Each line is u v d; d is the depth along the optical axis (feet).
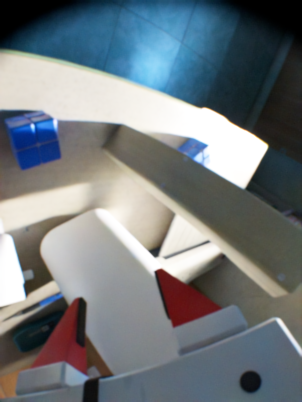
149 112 0.851
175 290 0.345
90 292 0.694
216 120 1.160
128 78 2.890
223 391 0.169
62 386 0.252
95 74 0.608
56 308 1.298
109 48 2.402
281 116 4.955
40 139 0.531
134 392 0.193
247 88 4.765
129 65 2.747
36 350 1.446
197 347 0.246
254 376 0.165
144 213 1.294
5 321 1.045
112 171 0.938
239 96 4.789
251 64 4.243
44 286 1.101
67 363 0.288
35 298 1.108
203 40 3.113
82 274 0.734
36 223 0.838
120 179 1.000
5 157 0.597
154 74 3.095
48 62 0.496
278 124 5.078
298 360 0.165
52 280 1.117
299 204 3.933
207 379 0.183
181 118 0.986
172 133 1.017
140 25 2.380
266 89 4.998
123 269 0.752
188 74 3.479
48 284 1.114
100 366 1.738
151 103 0.825
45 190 0.776
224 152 1.442
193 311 0.296
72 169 0.799
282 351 0.177
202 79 3.750
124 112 0.778
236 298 2.548
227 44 3.454
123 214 1.175
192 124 1.062
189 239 1.706
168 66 3.131
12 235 0.790
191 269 1.729
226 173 1.661
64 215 0.914
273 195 4.197
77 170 0.817
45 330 1.328
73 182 0.840
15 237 0.805
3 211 0.704
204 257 1.811
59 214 0.892
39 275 1.028
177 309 0.309
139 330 0.617
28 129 0.491
